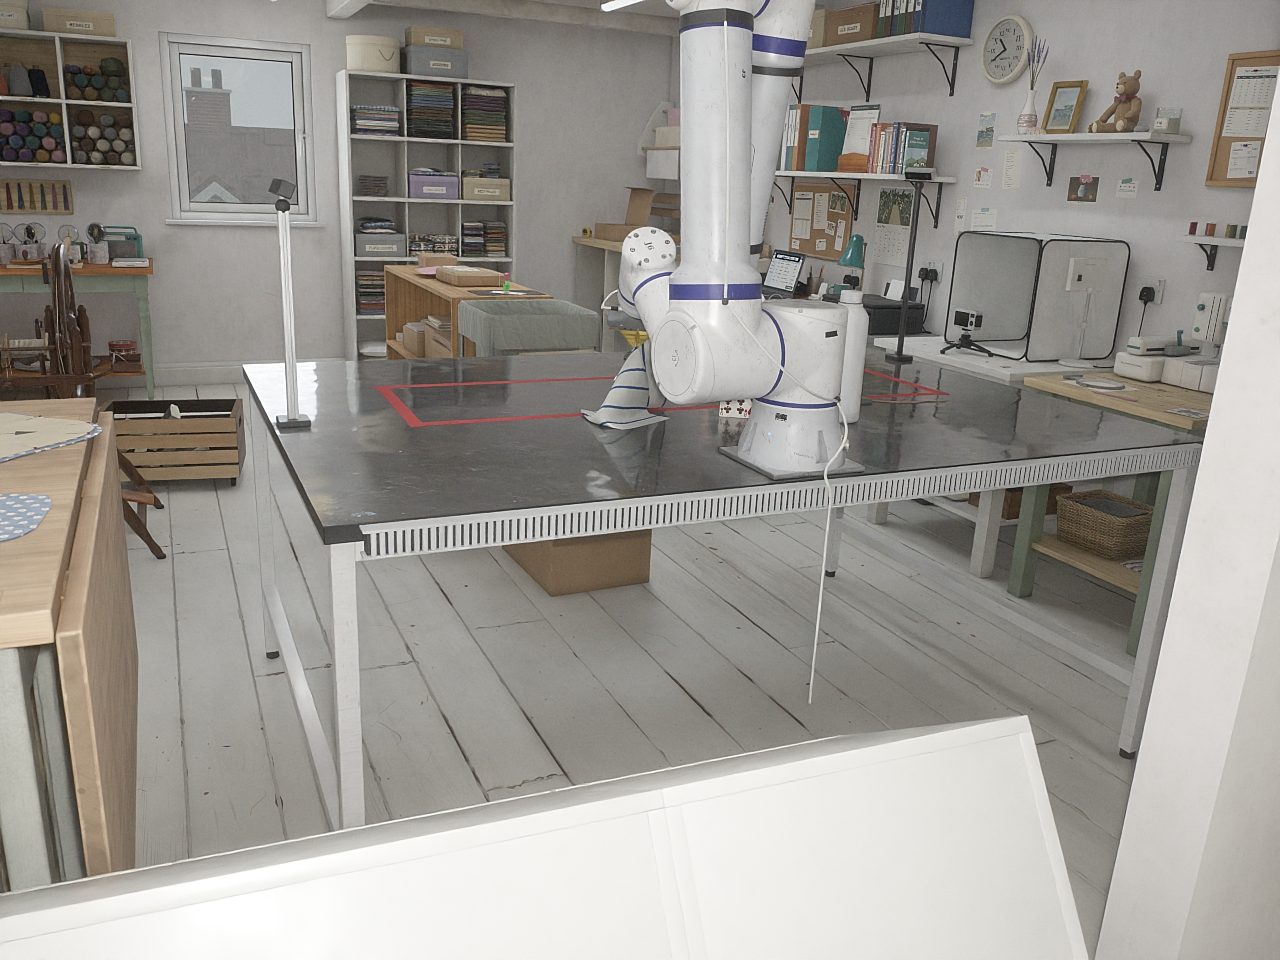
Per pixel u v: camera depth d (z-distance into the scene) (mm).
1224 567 1070
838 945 843
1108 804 2296
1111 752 2513
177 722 2455
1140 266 3653
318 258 6203
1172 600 1130
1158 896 1176
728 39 1612
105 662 1119
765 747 2469
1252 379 1025
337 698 1563
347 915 725
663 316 1838
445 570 3460
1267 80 3168
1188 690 1120
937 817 908
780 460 1827
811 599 3361
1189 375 3199
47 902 730
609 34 6555
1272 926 1232
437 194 6063
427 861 753
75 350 3205
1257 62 3193
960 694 2771
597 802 807
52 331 3471
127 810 1239
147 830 2056
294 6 5772
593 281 6904
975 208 4368
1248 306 1023
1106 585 3597
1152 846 1179
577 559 3288
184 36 5617
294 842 992
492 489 1675
